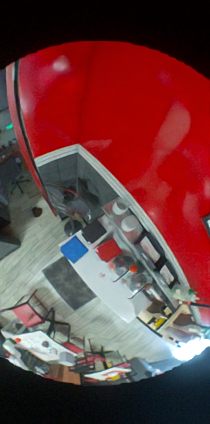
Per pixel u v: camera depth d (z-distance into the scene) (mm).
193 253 287
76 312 1048
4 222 1265
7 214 1367
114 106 243
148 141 260
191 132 123
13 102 136
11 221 1423
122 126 294
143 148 294
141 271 689
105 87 181
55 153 544
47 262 1324
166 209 351
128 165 403
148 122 208
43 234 1485
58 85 158
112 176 521
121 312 518
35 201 1676
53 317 884
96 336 826
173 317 293
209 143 95
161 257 429
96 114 333
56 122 368
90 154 572
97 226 585
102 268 660
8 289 905
